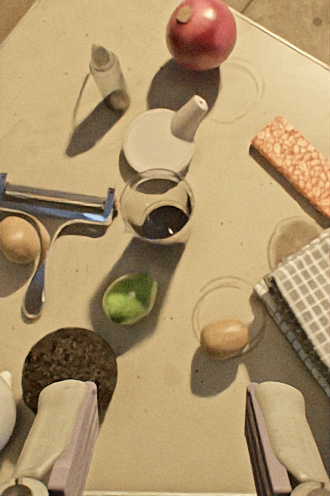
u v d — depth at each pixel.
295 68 0.660
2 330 0.638
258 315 0.611
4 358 0.631
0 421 0.543
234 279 0.621
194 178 0.648
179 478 0.588
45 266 0.638
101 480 0.596
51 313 0.635
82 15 0.702
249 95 0.659
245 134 0.651
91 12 0.702
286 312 0.546
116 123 0.670
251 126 0.652
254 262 0.622
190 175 0.649
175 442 0.595
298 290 0.537
